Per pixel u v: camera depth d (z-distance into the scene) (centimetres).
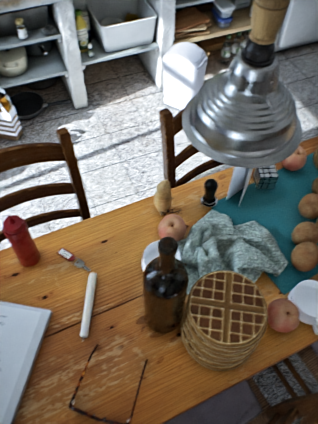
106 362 96.0
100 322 101.6
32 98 266.1
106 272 109.6
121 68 289.5
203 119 70.0
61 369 94.7
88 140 246.7
